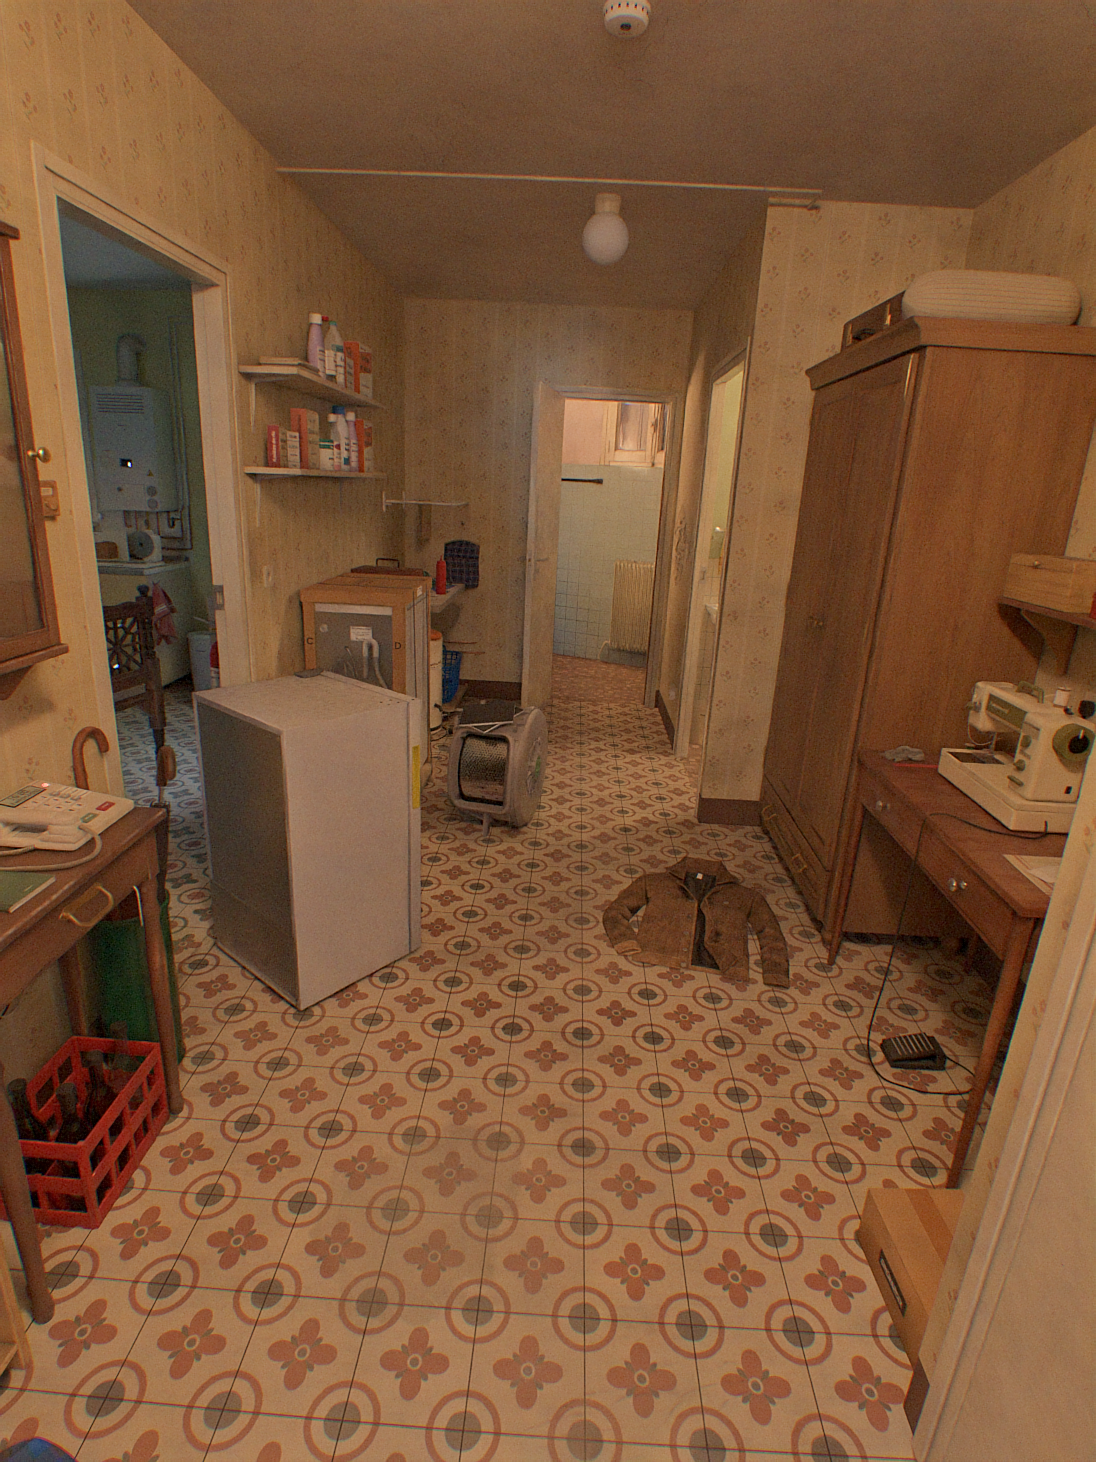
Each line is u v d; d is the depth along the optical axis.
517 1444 1.229
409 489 5.135
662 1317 1.438
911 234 2.882
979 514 2.195
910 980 2.507
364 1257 1.523
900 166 2.518
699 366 4.403
